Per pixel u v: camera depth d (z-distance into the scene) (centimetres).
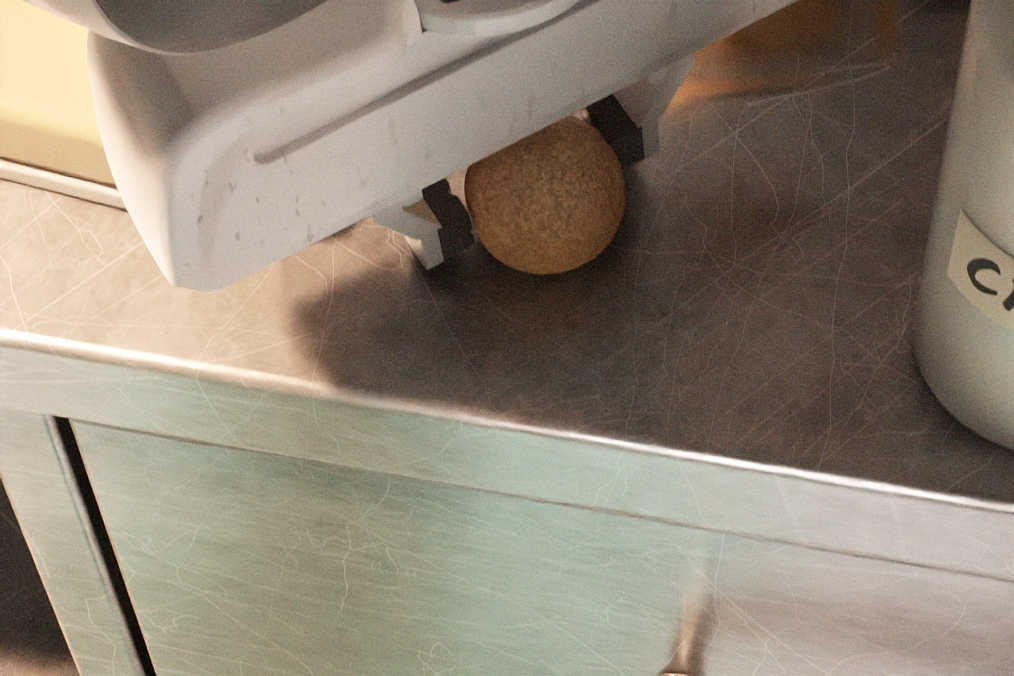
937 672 69.9
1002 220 54.7
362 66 53.7
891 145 67.2
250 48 53.8
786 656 71.0
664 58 60.9
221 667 80.1
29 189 67.2
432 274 65.2
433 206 63.7
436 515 68.3
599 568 68.9
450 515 68.1
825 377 63.1
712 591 68.6
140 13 39.3
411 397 63.1
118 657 81.2
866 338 63.7
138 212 57.7
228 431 66.0
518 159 62.5
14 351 64.8
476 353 63.8
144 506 71.6
